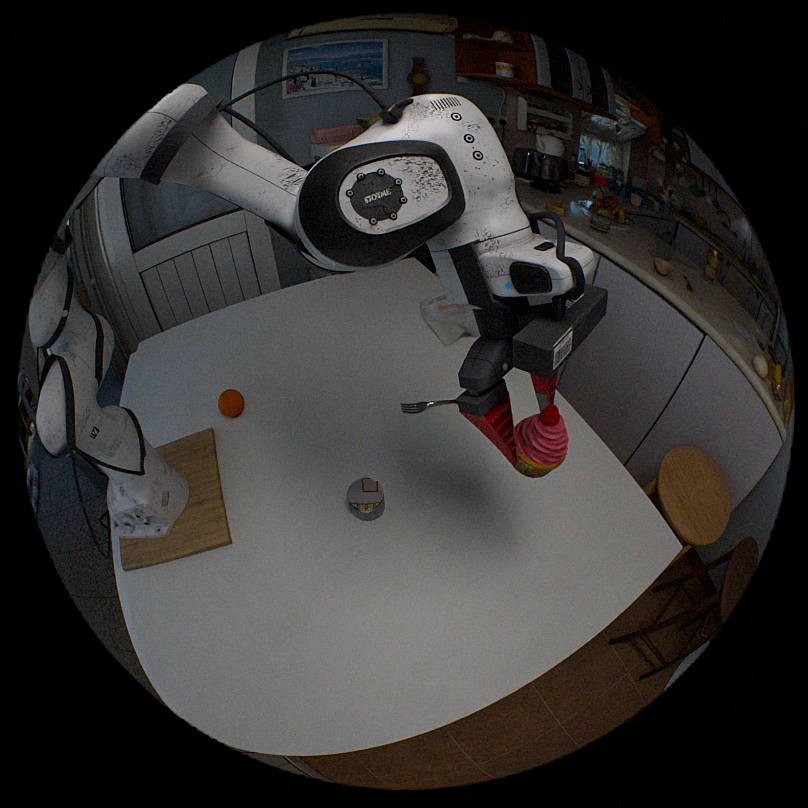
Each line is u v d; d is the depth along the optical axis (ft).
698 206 6.104
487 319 0.951
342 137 3.802
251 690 1.205
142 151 0.453
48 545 2.925
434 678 1.338
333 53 2.976
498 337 0.964
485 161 0.686
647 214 5.329
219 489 1.995
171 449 2.179
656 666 2.469
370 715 1.183
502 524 1.921
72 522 3.685
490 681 1.306
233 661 1.314
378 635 1.503
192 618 1.446
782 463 1.679
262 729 1.016
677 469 2.399
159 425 2.391
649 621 3.056
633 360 3.487
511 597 1.624
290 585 1.668
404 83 3.880
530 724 2.384
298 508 1.990
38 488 3.757
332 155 0.608
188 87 0.380
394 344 2.998
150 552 1.636
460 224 0.761
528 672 1.317
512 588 1.658
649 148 6.197
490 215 0.754
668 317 2.832
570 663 2.916
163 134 0.464
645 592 3.373
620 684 2.485
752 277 4.482
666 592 3.285
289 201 0.921
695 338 2.576
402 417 2.463
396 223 0.656
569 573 1.685
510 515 1.958
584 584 1.627
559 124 5.048
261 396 2.601
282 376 2.747
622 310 3.405
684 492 2.242
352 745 1.028
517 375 2.747
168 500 1.757
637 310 3.201
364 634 1.505
